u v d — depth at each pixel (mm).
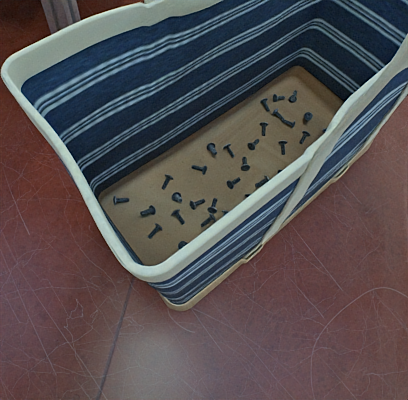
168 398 367
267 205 228
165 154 524
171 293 269
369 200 507
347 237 476
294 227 485
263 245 471
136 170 500
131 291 437
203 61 417
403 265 450
